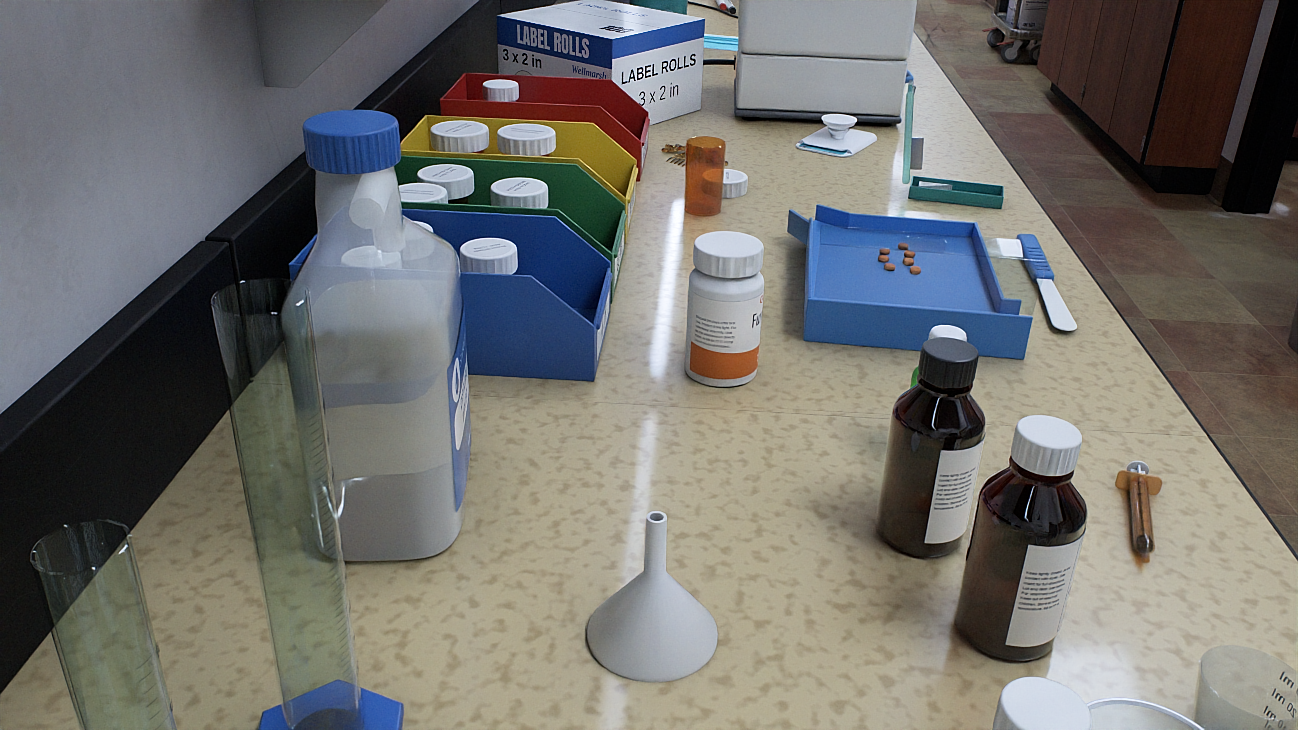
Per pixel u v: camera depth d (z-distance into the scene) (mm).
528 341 731
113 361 554
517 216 807
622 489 631
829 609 545
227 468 638
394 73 1071
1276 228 3668
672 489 633
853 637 527
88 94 556
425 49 1166
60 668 494
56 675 490
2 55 488
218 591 543
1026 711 344
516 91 1129
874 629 533
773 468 655
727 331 720
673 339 802
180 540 577
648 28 1249
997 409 726
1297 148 4343
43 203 524
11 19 492
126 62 590
